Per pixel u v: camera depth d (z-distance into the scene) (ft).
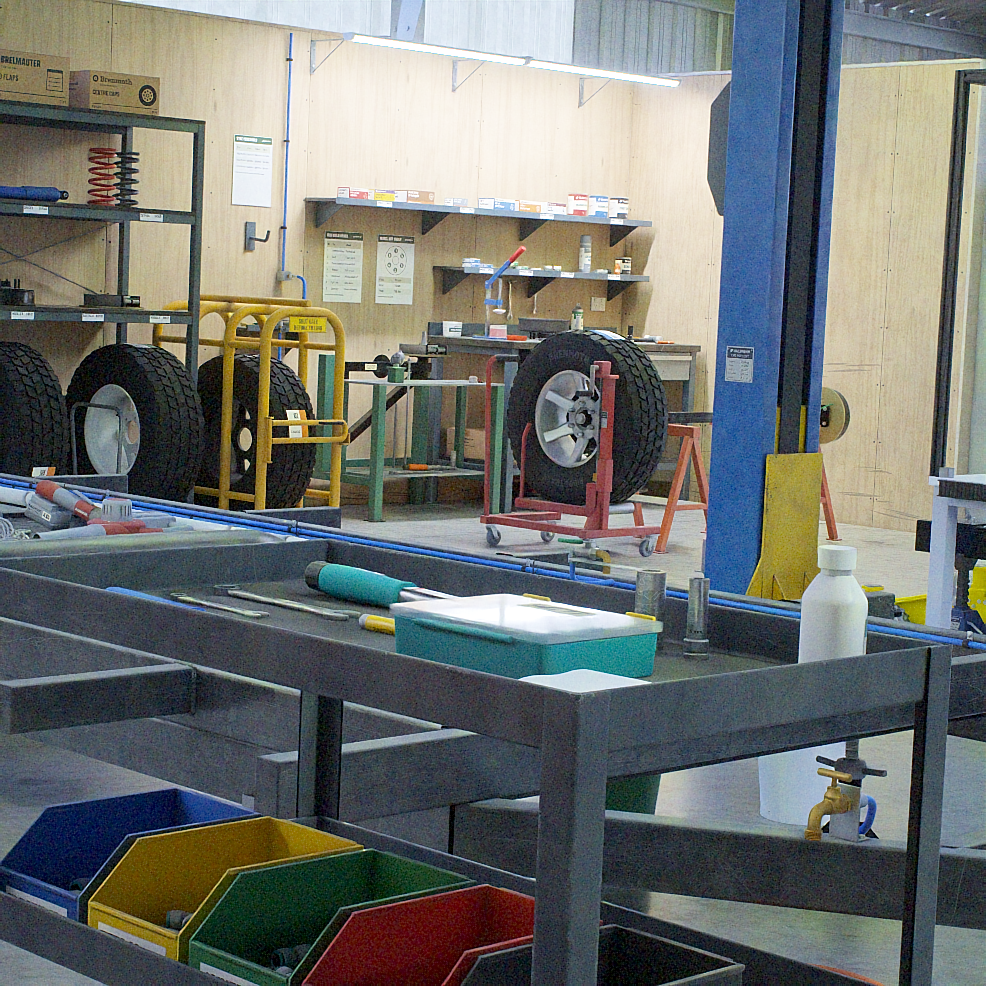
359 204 37.666
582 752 5.535
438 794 10.470
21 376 31.658
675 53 45.252
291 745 11.487
